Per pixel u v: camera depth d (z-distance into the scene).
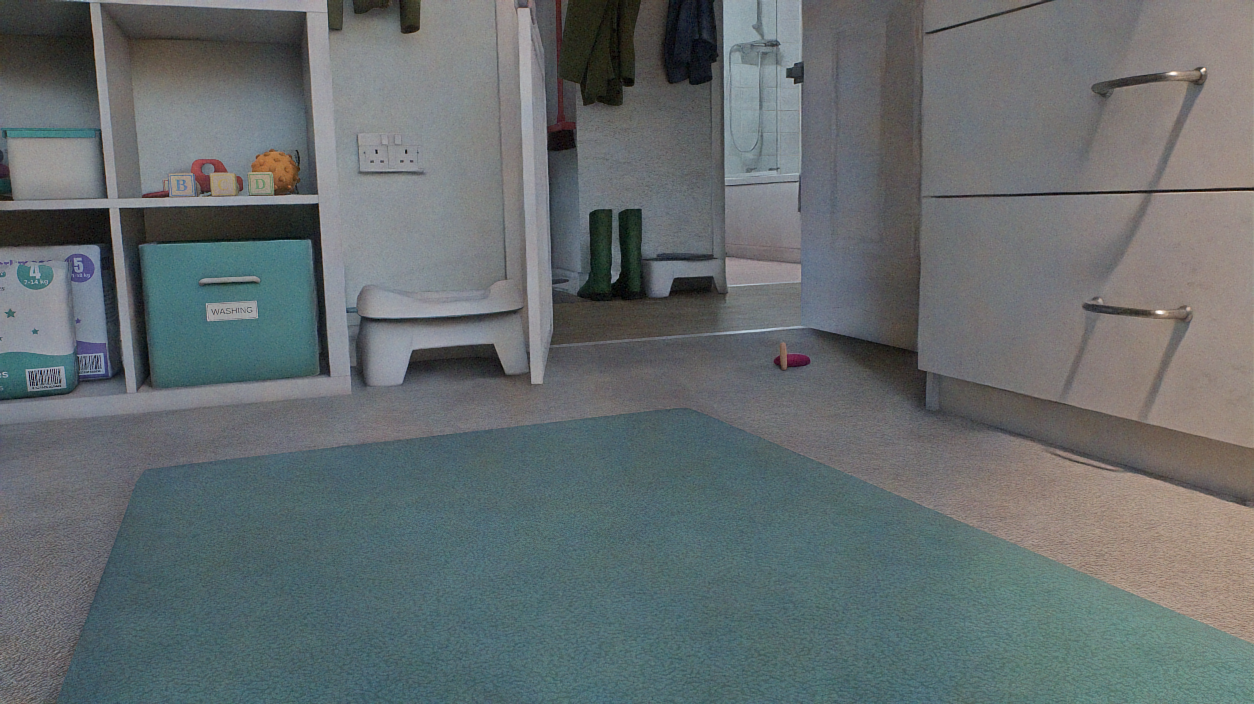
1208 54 1.046
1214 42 1.038
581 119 3.700
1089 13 1.193
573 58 3.538
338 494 1.149
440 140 2.195
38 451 1.434
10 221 1.905
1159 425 1.140
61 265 1.761
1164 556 0.914
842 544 0.942
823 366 2.024
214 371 1.755
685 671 0.692
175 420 1.633
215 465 1.295
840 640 0.736
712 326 2.732
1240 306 1.032
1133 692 0.646
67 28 1.807
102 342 1.834
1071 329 1.258
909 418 1.523
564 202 3.920
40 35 1.884
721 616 0.784
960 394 1.522
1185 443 1.143
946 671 0.682
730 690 0.664
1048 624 0.754
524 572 0.889
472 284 2.264
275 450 1.410
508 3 2.198
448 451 1.343
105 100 1.624
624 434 1.420
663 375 1.961
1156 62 1.108
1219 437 1.067
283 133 2.071
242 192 2.056
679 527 1.004
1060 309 1.273
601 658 0.716
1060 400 1.285
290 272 1.785
